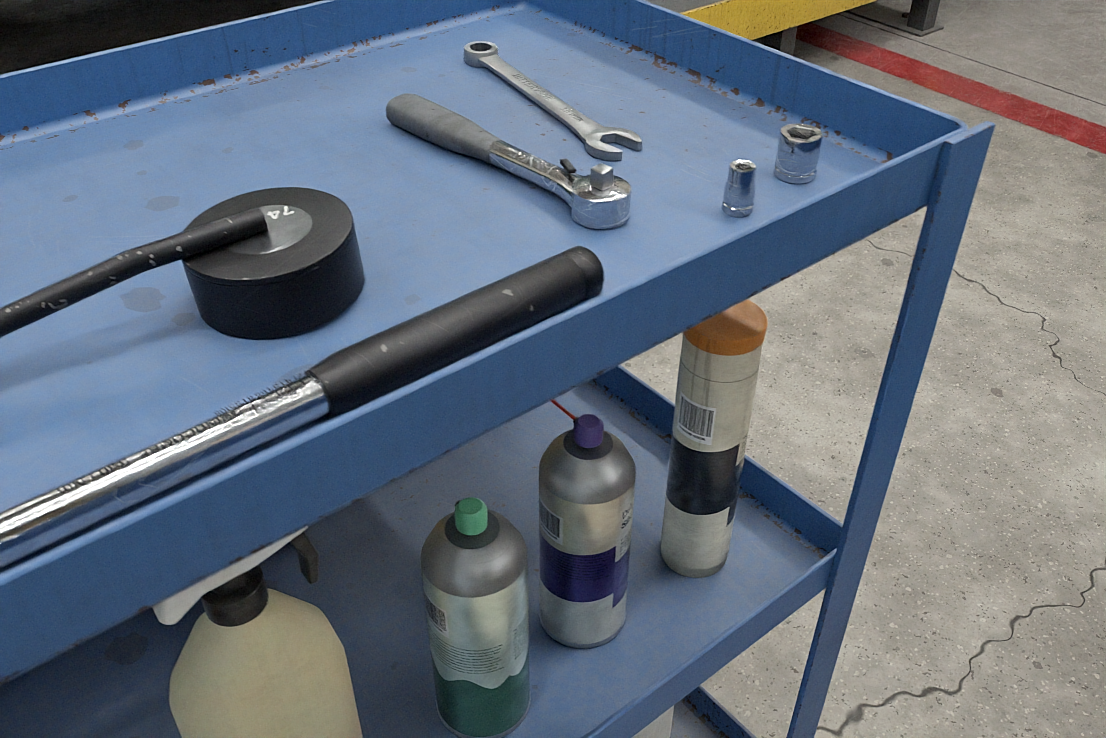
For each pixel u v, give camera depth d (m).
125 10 3.256
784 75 0.656
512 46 0.769
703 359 0.665
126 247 0.537
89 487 0.370
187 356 0.462
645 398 0.929
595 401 0.966
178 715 0.546
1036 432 1.653
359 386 0.423
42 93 0.638
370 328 0.479
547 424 0.939
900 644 1.322
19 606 0.316
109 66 0.656
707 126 0.658
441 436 0.405
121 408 0.433
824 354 1.818
